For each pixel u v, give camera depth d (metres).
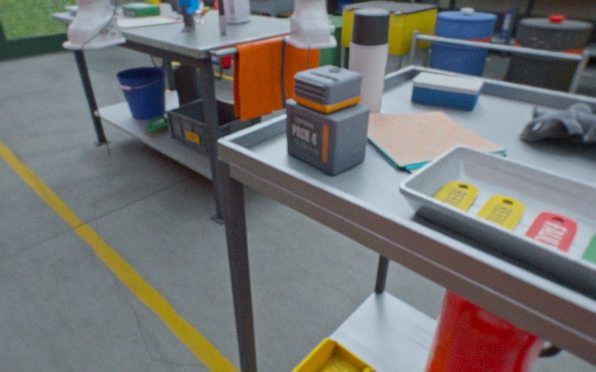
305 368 0.893
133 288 1.472
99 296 1.439
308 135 0.493
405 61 4.502
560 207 0.412
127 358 1.217
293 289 1.461
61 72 4.188
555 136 0.551
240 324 0.690
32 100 3.387
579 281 0.314
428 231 0.349
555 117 0.548
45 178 2.202
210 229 1.783
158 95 2.319
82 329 1.313
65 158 2.417
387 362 0.978
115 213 1.899
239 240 0.595
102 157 2.425
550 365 1.184
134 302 1.413
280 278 1.511
